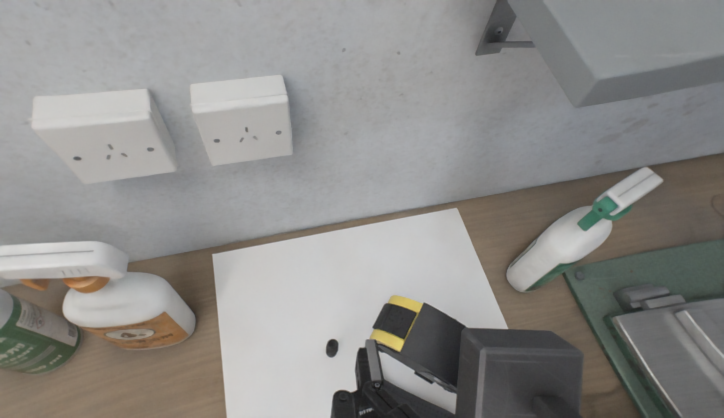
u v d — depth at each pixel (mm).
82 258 397
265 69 417
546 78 539
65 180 485
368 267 698
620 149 764
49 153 447
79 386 588
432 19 416
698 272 732
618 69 216
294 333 637
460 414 187
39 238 567
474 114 565
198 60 391
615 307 689
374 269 697
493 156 674
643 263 731
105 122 381
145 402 582
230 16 362
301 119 490
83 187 502
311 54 415
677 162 860
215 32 371
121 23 347
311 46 407
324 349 630
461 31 438
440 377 276
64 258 395
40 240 572
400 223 743
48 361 570
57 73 373
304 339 634
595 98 227
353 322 652
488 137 622
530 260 629
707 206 813
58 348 570
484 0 413
